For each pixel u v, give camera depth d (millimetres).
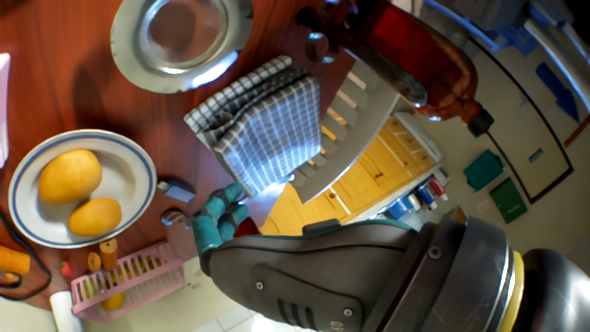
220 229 147
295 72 207
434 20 1011
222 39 137
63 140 124
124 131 185
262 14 153
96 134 148
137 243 380
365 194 1309
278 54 211
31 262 199
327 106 357
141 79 126
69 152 139
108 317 433
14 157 98
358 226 61
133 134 196
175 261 411
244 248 81
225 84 215
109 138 161
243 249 81
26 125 91
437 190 2057
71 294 336
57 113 112
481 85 1578
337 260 59
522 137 1393
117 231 281
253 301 81
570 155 795
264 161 281
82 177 154
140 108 176
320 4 162
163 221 369
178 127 230
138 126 193
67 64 87
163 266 397
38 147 107
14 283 185
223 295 1323
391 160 1651
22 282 202
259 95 204
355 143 434
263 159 277
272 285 71
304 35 199
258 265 74
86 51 91
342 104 407
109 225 232
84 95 122
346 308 58
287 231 1010
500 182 1811
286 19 169
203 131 206
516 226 1749
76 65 94
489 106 1621
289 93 206
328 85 306
